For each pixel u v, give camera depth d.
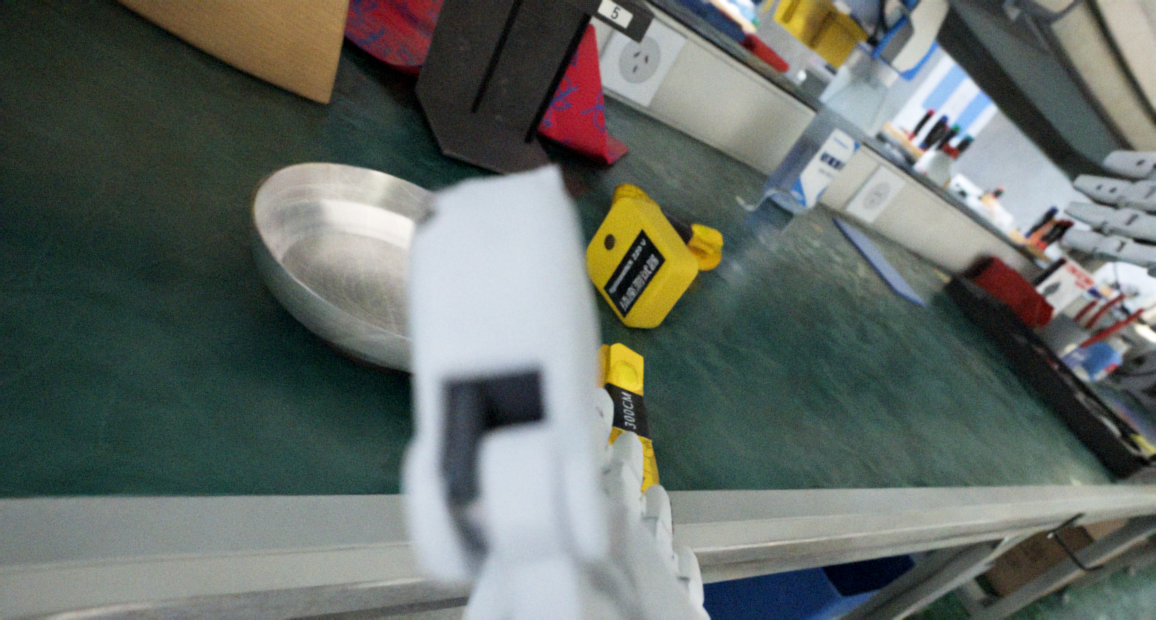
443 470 0.058
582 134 0.507
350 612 0.234
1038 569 2.285
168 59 0.309
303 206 0.261
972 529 0.570
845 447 0.447
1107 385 1.558
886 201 1.060
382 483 0.218
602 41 0.673
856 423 0.487
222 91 0.317
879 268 0.907
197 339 0.214
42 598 0.161
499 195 0.070
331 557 0.198
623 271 0.379
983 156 7.224
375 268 0.273
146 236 0.231
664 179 0.627
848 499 0.398
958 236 1.238
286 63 0.341
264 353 0.226
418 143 0.396
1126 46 0.720
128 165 0.250
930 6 0.690
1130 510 0.998
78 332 0.194
